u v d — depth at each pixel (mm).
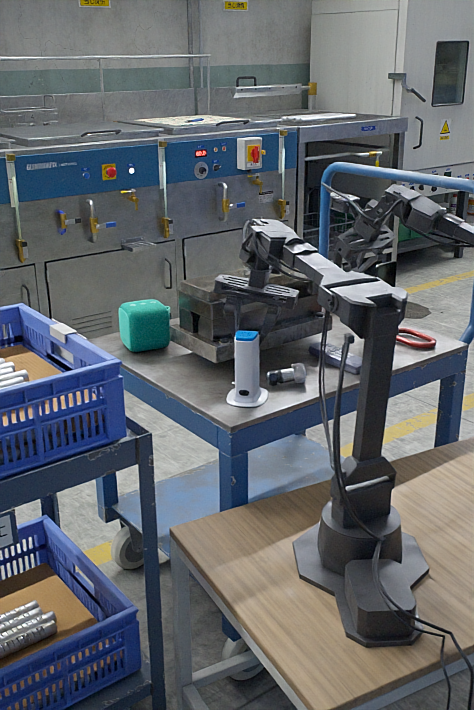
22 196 2890
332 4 4316
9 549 1686
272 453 2154
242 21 4303
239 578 1223
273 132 3515
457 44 4538
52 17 3675
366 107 4286
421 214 1460
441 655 1059
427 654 1068
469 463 1552
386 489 1218
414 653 1070
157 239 3302
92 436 1282
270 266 1423
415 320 3792
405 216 1503
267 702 1590
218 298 1562
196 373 1592
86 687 1432
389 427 2728
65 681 1385
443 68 4648
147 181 3189
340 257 1610
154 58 3717
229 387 1524
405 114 4140
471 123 4485
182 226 3360
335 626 1120
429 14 4038
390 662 1054
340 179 4566
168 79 4129
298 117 3852
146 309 1681
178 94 4097
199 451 2579
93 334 3242
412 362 1635
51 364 1477
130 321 1665
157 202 3251
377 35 4117
